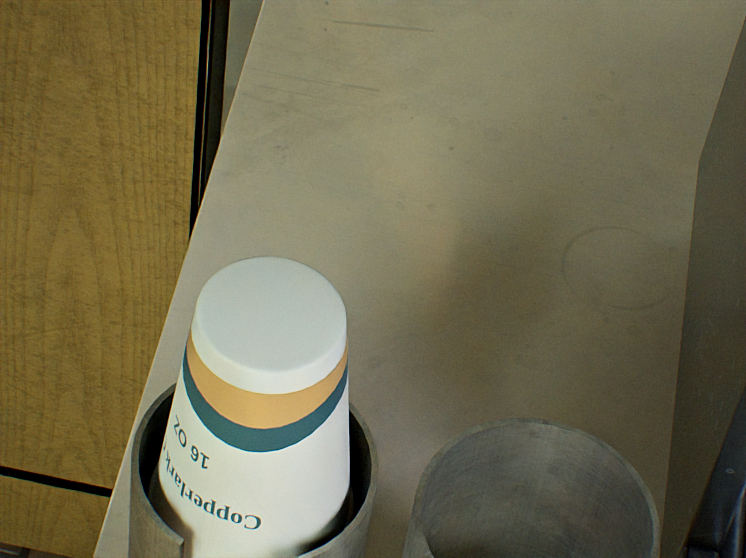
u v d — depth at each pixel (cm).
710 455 96.0
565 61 131.3
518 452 96.1
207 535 89.4
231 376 82.5
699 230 117.6
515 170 124.9
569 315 118.3
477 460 95.8
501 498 98.9
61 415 191.7
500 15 133.4
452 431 112.3
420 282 118.7
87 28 154.6
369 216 121.4
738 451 93.3
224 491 87.0
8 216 172.1
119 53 156.0
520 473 97.4
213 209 120.5
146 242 171.5
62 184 168.0
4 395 191.0
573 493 97.4
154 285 175.5
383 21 131.9
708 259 111.0
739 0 136.6
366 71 128.9
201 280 117.1
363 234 120.5
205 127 161.1
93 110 161.0
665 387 115.7
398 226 121.2
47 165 166.7
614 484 94.8
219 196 121.2
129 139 162.7
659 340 117.8
